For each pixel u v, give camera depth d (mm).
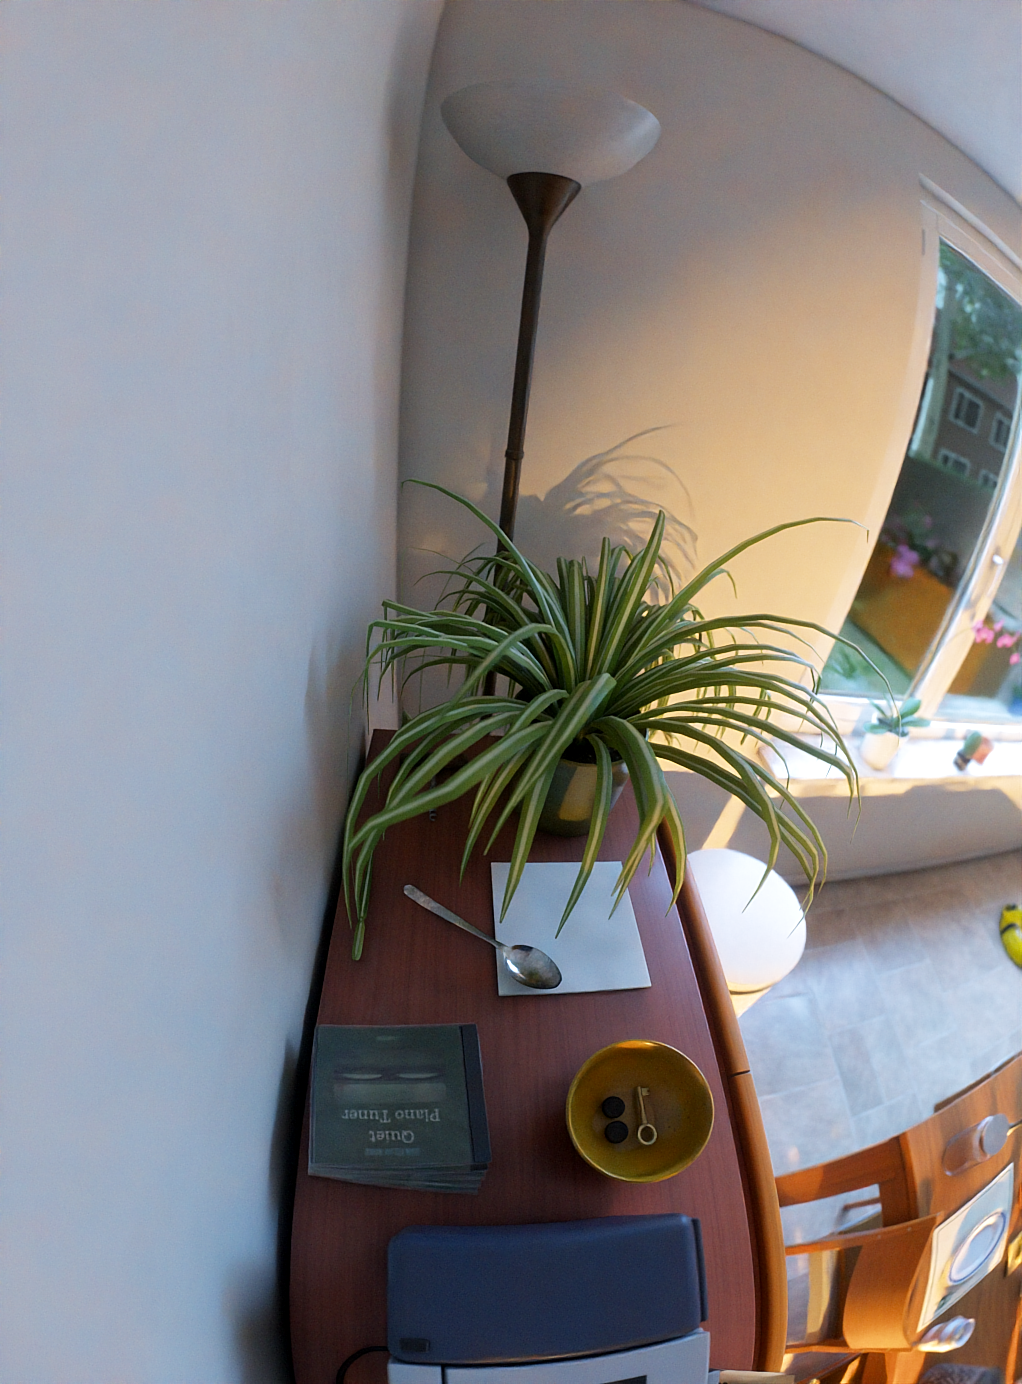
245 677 310
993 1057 1084
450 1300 160
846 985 1472
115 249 110
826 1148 1006
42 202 61
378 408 664
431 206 642
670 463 928
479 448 913
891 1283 213
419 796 350
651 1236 194
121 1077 149
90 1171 105
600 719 528
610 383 839
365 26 166
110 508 156
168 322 161
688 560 1052
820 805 1563
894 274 634
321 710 514
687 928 572
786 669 1225
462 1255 186
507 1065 420
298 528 390
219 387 221
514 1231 219
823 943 1621
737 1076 410
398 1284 167
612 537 1023
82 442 132
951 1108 512
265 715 351
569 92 322
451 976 491
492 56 431
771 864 406
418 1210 304
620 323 772
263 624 335
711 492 961
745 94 429
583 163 434
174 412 186
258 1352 125
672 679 525
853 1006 1401
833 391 815
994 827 1803
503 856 622
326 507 466
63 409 117
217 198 156
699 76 419
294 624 405
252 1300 174
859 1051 1260
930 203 511
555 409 870
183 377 185
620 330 780
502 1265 182
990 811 1712
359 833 358
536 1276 176
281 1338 175
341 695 608
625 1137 350
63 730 142
